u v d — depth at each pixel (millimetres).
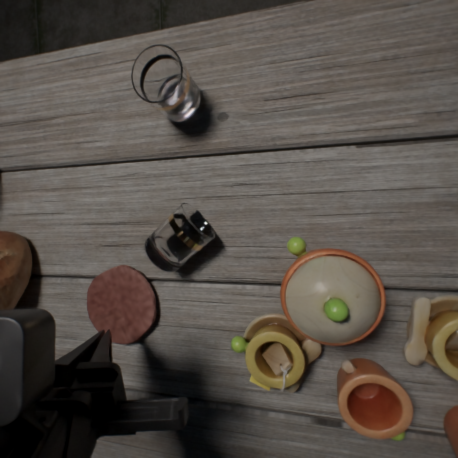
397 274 254
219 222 290
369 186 254
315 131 261
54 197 337
